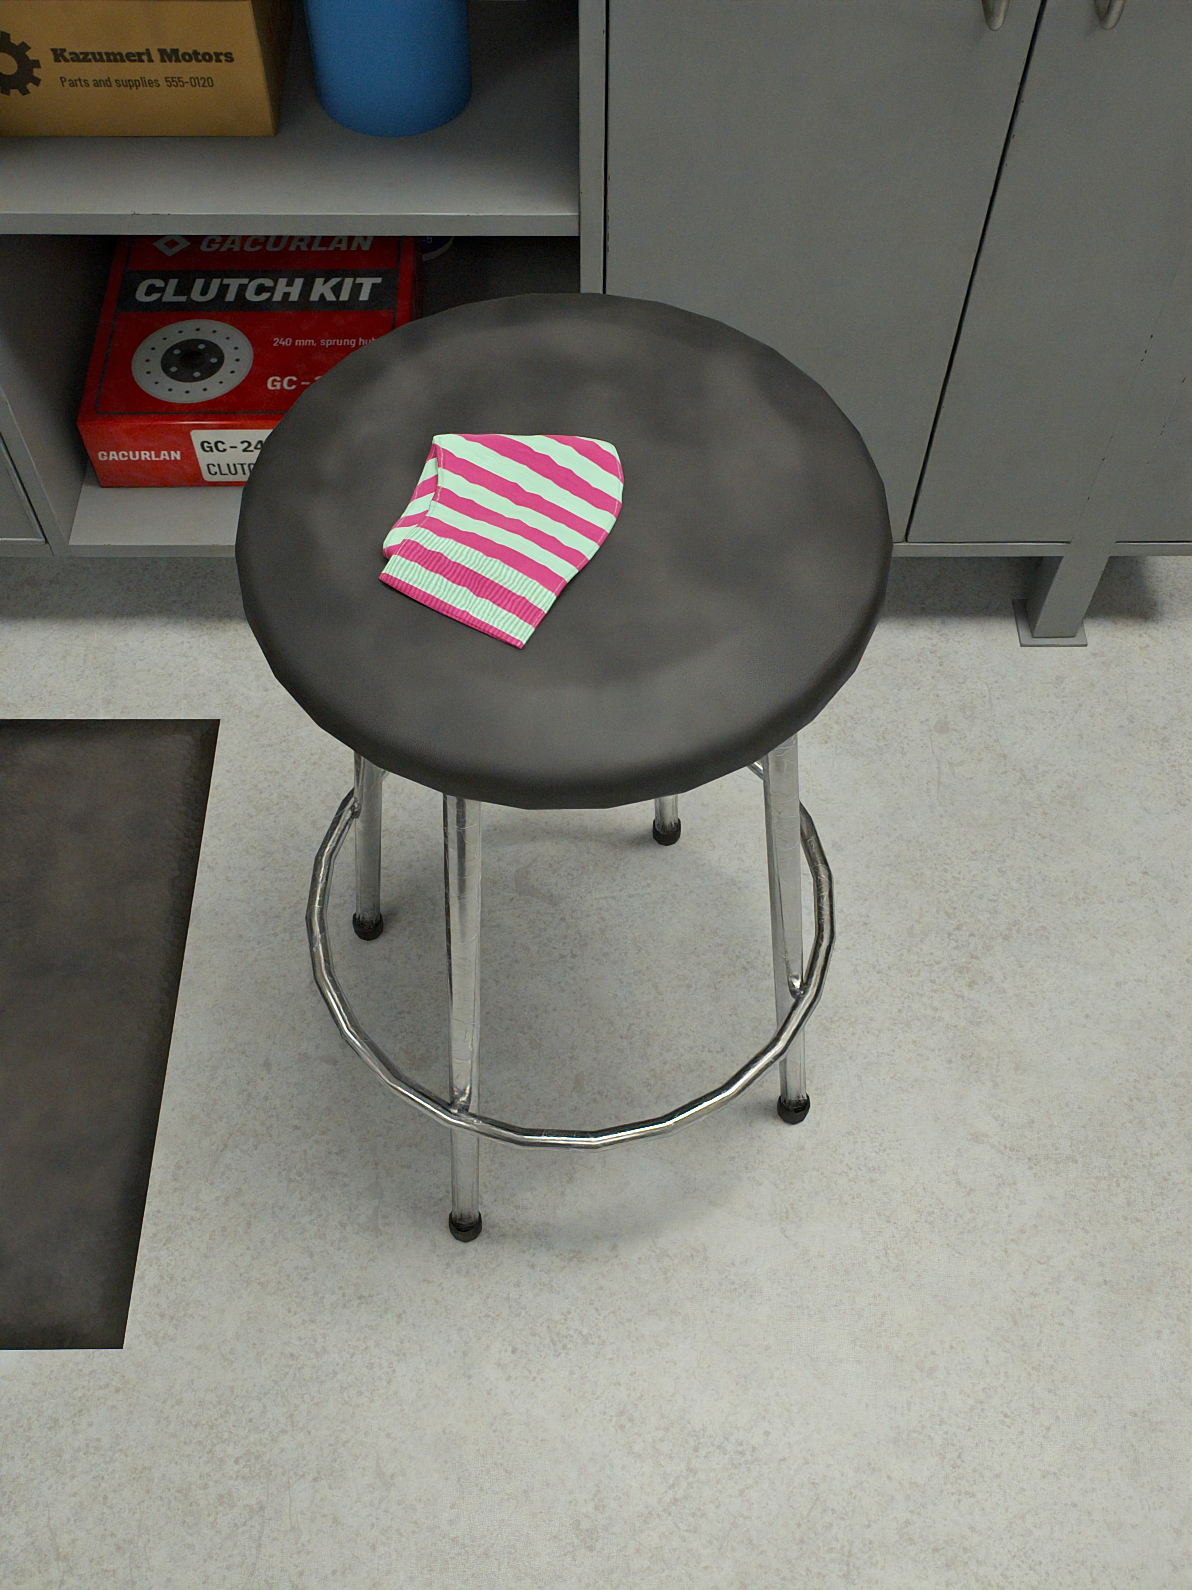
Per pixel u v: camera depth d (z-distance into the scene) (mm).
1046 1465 1177
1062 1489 1169
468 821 846
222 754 1521
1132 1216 1279
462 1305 1239
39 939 1399
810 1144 1310
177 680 1568
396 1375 1211
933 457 1376
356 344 1493
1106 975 1395
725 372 863
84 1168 1286
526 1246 1264
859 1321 1233
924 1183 1293
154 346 1491
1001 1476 1173
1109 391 1313
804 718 770
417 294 1589
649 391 855
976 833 1474
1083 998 1383
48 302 1419
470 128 1222
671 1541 1149
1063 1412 1198
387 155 1204
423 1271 1253
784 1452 1181
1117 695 1561
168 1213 1278
